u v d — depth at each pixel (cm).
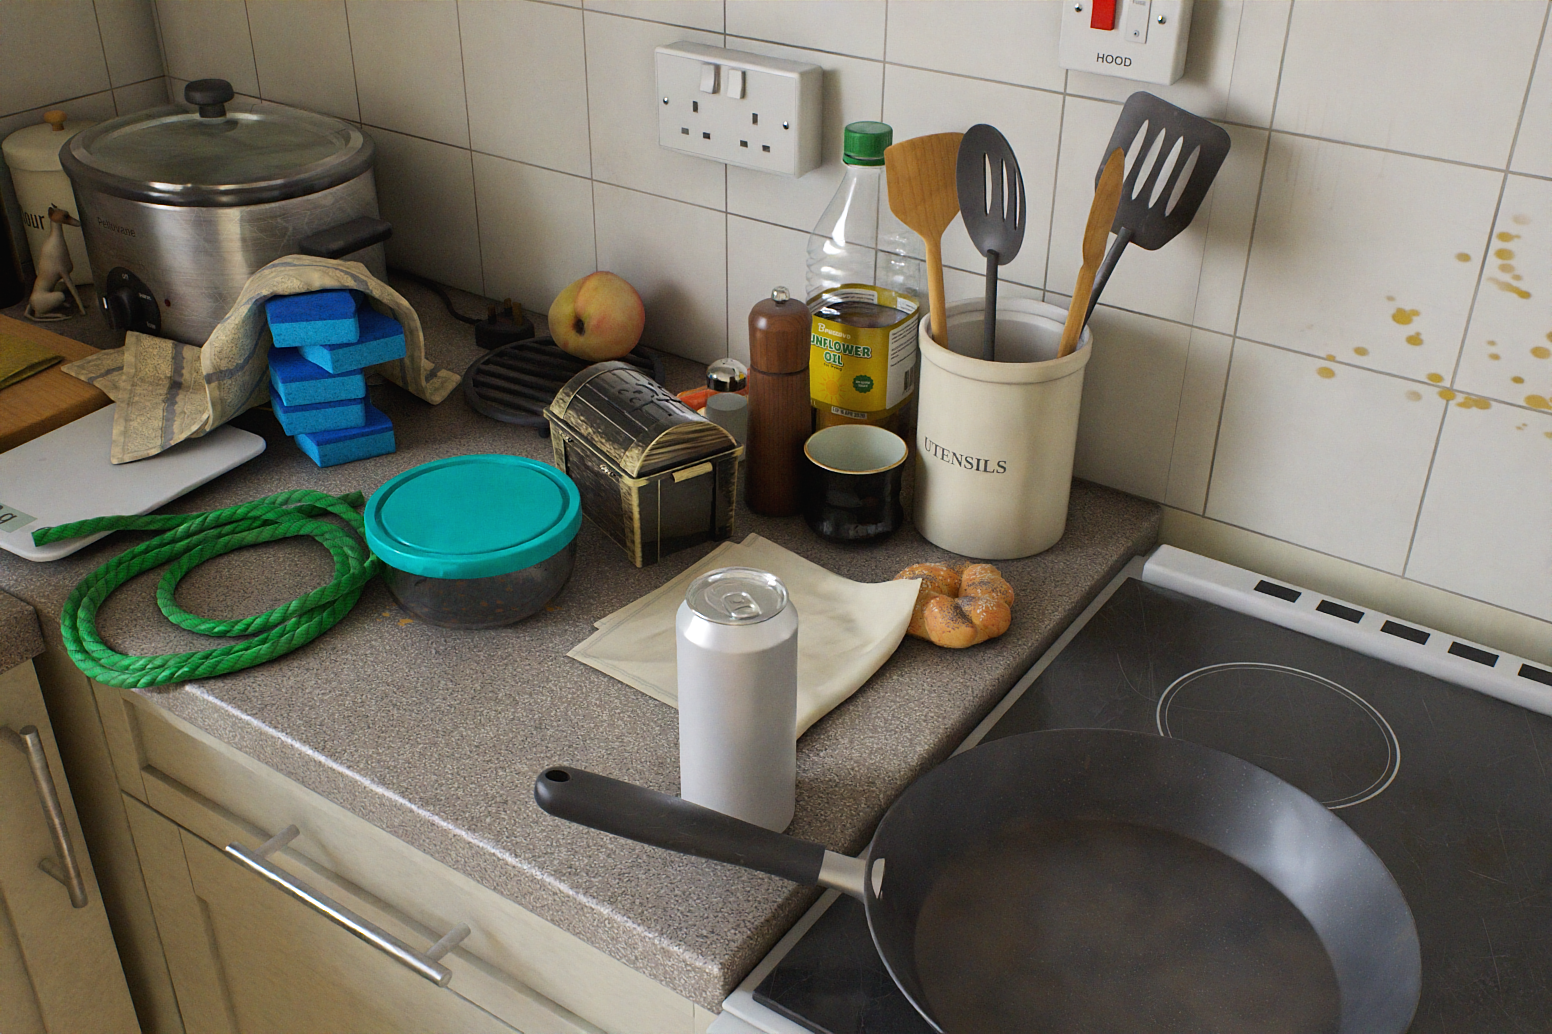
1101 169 108.0
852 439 119.3
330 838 105.7
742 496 123.4
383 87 152.9
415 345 130.1
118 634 106.6
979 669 103.7
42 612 109.6
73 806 120.1
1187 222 106.6
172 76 171.4
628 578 113.0
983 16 113.5
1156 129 104.8
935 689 101.7
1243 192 108.0
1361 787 95.1
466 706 99.9
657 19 130.4
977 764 90.2
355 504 121.3
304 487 124.2
